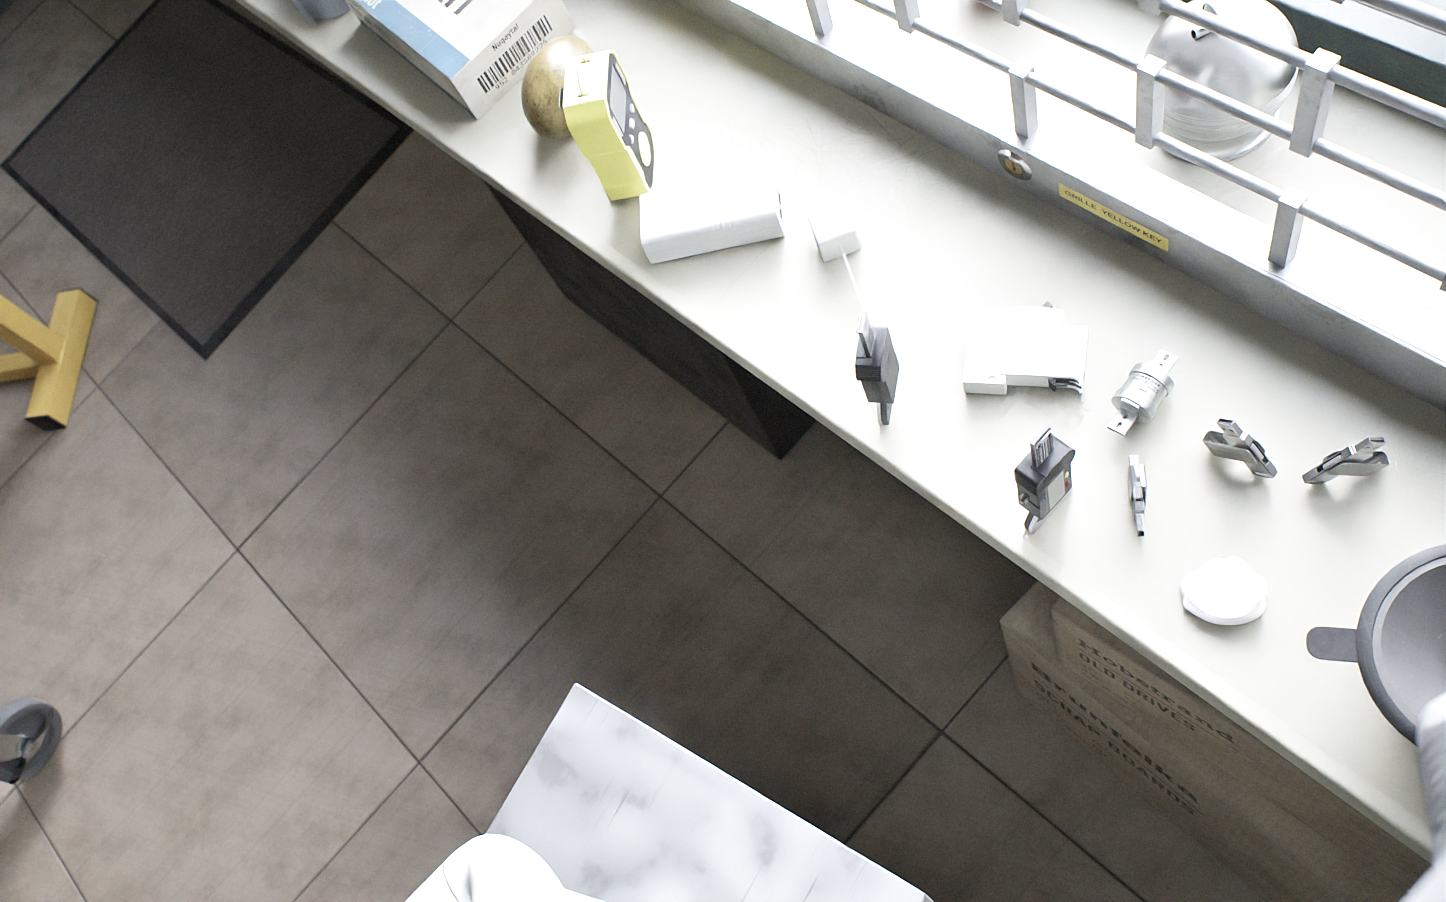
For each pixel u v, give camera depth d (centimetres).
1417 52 86.2
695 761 104.6
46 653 189.9
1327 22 89.6
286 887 160.5
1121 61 79.0
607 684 156.2
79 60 247.1
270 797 166.6
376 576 174.5
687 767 104.7
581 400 174.3
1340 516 80.8
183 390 201.7
